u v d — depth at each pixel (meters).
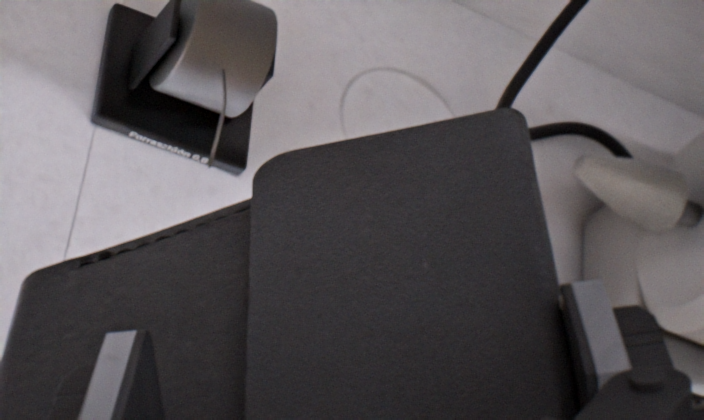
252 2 0.724
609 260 0.784
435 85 0.828
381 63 0.820
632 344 0.261
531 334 0.276
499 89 0.846
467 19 0.862
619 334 0.256
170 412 0.295
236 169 0.742
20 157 0.704
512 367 0.271
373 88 0.809
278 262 0.310
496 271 0.292
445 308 0.287
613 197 0.698
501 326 0.280
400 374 0.277
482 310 0.284
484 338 0.278
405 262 0.300
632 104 0.884
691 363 0.738
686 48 0.863
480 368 0.273
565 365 0.269
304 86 0.791
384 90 0.812
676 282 0.709
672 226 0.701
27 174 0.701
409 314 0.288
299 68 0.796
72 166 0.713
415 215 0.310
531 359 0.271
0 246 0.678
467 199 0.310
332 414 0.273
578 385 0.262
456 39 0.851
